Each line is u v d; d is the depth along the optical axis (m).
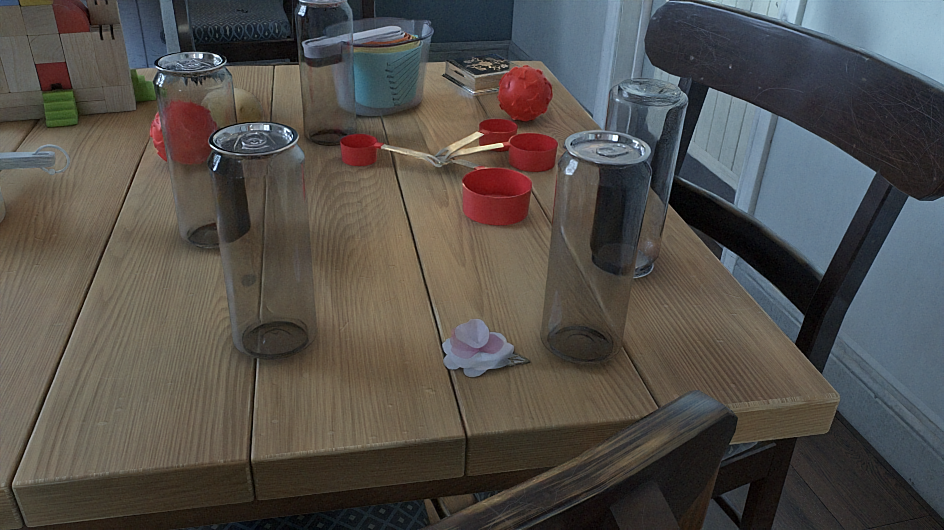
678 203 1.173
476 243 0.772
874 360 1.636
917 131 0.805
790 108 0.990
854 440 1.655
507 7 3.624
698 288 0.716
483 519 0.301
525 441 0.554
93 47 0.988
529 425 0.553
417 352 0.619
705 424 0.358
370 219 0.807
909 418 1.542
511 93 1.025
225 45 2.471
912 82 0.819
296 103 1.091
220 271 0.711
